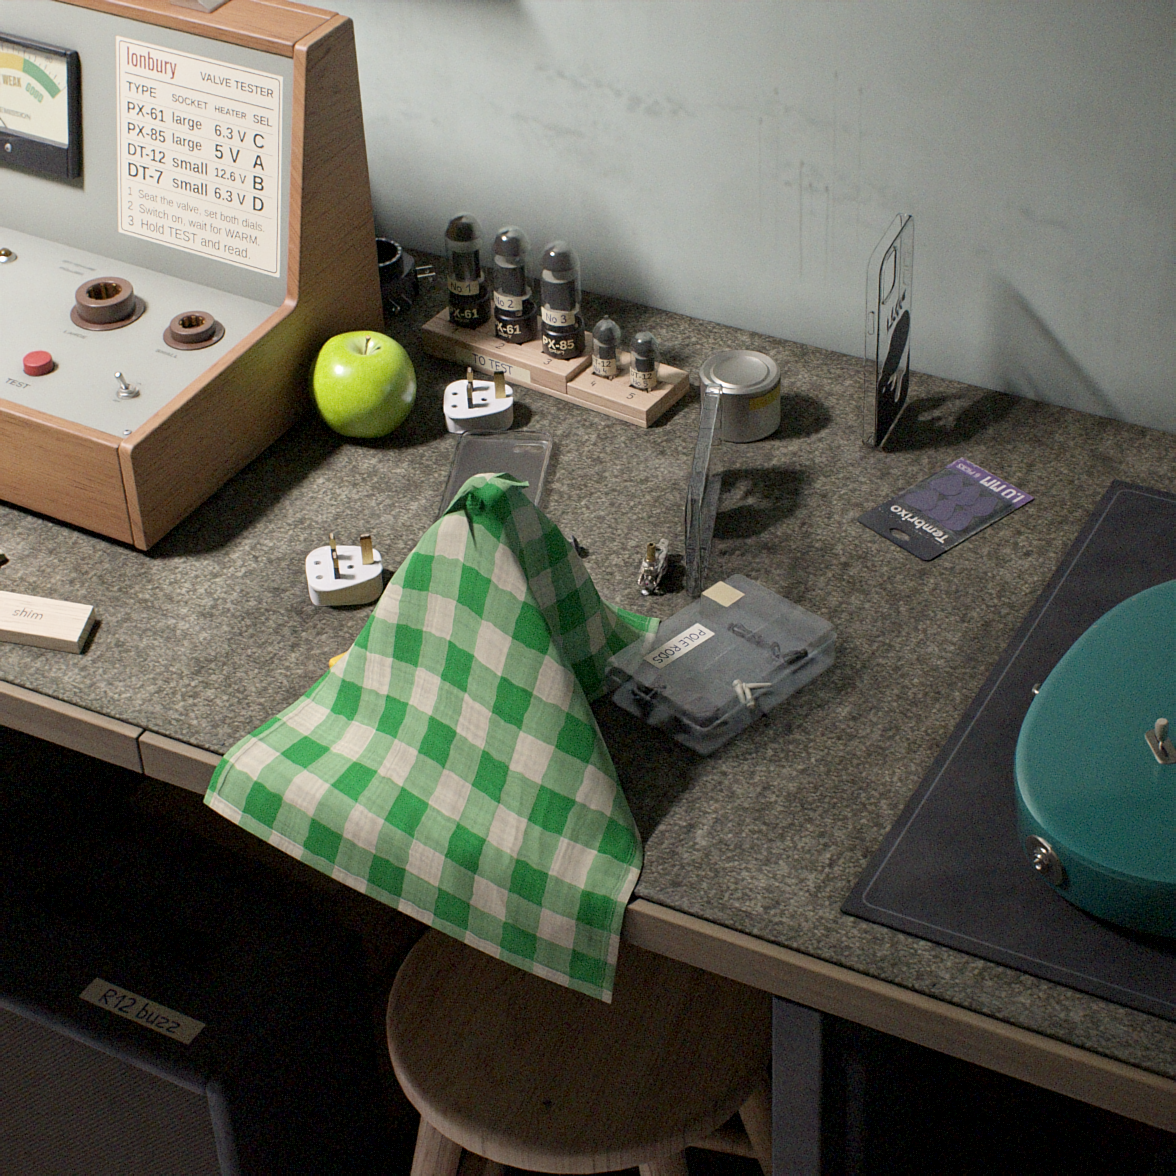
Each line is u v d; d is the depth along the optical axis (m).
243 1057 2.092
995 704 1.716
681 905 1.586
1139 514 1.874
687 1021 1.985
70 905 2.216
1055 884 1.556
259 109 1.917
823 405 2.004
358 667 1.714
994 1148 2.456
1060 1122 2.391
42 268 2.033
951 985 1.526
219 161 1.952
